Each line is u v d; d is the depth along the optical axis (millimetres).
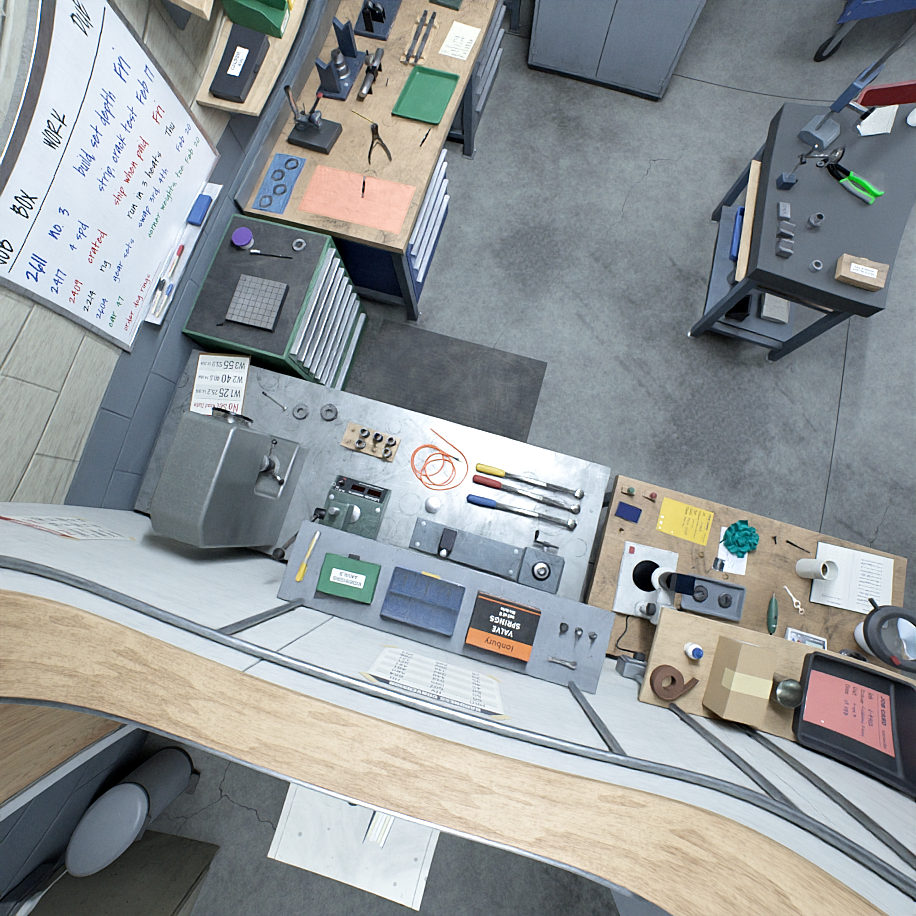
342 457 2118
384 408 2153
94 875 2461
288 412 2152
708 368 3069
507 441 2126
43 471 1607
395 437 2115
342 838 1456
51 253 1419
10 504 1497
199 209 1923
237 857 2621
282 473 1973
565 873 2597
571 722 1092
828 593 2096
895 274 3177
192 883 2445
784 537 2151
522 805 770
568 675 1406
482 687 1169
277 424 2143
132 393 1950
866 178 2292
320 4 2379
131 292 1766
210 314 2126
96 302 1617
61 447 1654
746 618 2095
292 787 1481
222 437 1463
